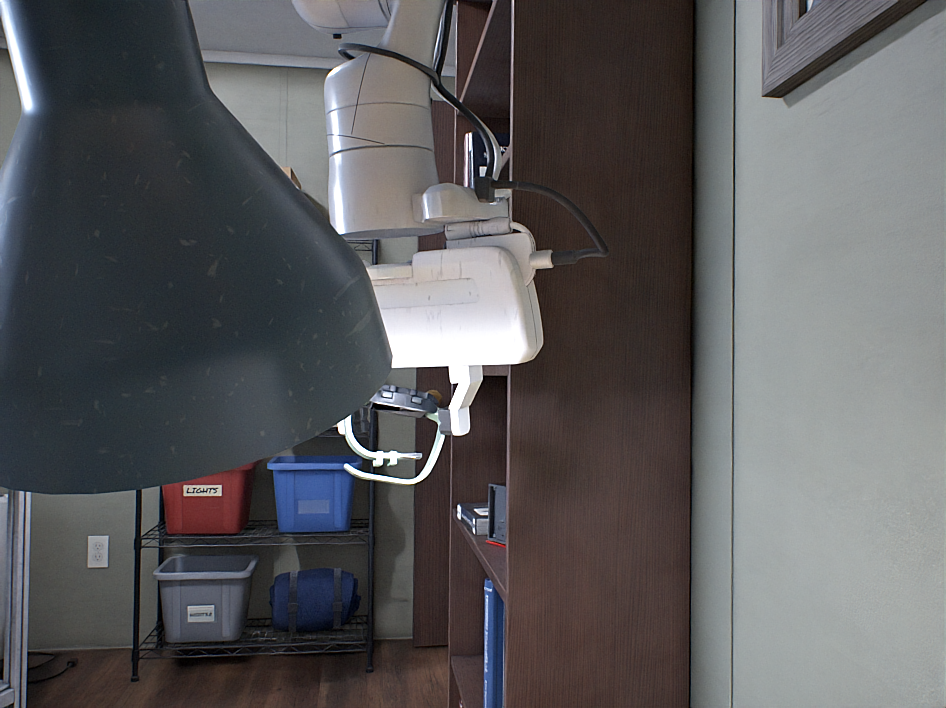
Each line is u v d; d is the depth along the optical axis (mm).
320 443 2994
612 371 1043
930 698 612
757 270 893
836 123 746
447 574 2928
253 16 2676
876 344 682
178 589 2637
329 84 507
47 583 2857
